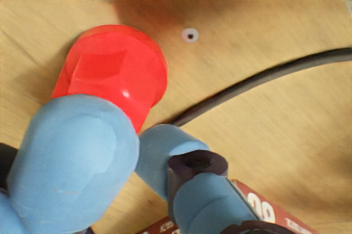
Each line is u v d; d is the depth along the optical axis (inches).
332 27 6.49
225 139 8.72
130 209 11.20
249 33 6.67
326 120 8.08
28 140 2.26
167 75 7.23
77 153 2.14
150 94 6.47
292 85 7.45
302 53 6.90
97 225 12.03
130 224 11.85
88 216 2.50
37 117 2.29
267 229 2.63
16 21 6.79
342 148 8.69
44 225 2.44
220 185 3.19
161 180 3.73
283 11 6.33
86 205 2.37
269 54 6.96
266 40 6.75
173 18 6.55
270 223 2.70
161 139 4.00
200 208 3.00
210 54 7.04
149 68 6.69
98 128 2.23
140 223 11.76
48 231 2.48
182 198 3.24
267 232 2.54
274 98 7.73
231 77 7.40
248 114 8.10
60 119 2.22
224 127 8.43
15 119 8.67
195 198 3.10
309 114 7.99
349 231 11.33
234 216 2.77
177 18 6.55
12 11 6.65
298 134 8.45
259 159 9.16
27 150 2.25
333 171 9.32
